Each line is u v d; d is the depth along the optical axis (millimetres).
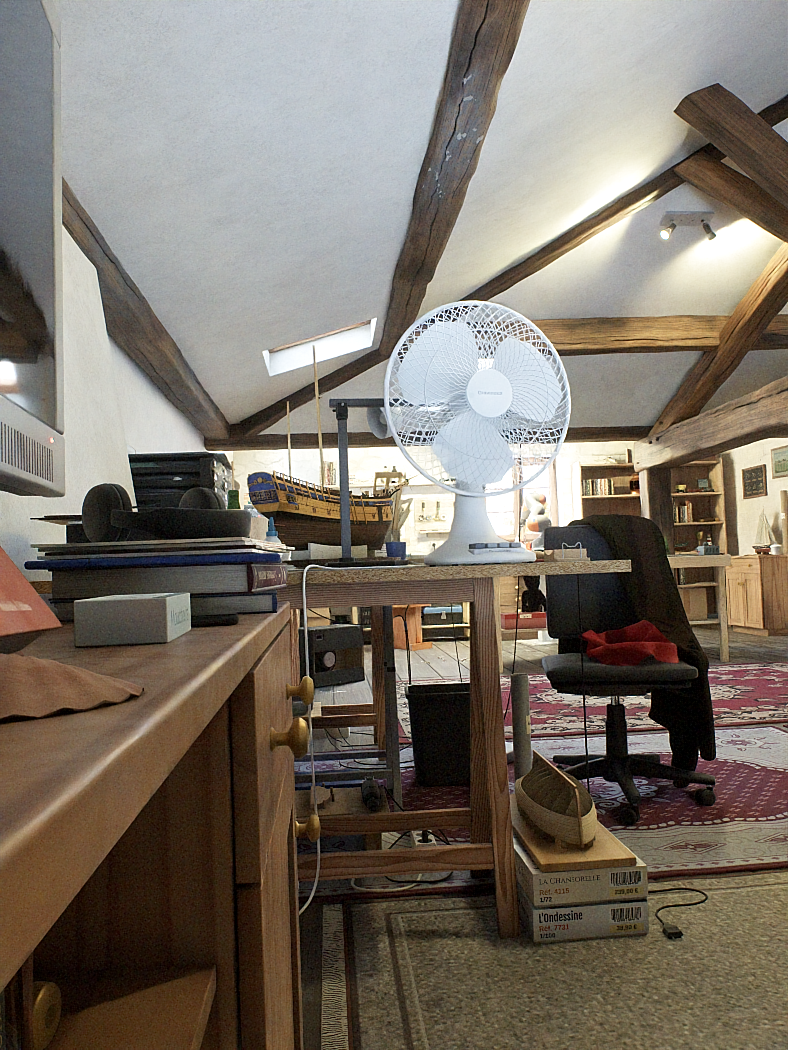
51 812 154
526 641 8079
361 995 1502
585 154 3784
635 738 3574
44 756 194
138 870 558
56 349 1019
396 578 1693
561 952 1641
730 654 6522
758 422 5197
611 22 2690
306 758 2790
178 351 4445
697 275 5399
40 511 1877
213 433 6528
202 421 5987
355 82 2508
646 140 3942
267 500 2489
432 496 9088
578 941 1686
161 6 1933
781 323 5803
